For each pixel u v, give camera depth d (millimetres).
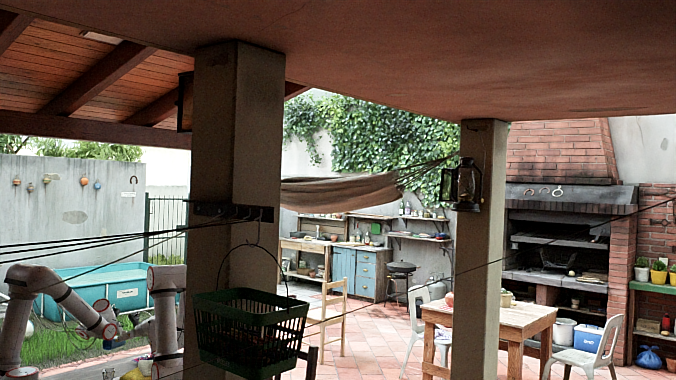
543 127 6596
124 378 2687
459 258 2782
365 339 6345
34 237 7560
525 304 4939
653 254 5916
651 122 6297
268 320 1143
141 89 3801
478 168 2625
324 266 9319
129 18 1245
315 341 6172
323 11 1138
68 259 7940
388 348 6017
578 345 5972
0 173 7196
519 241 6490
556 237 6434
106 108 4031
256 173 1449
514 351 4205
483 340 2688
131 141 3993
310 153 9811
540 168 6544
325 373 5140
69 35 2930
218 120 1419
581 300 6509
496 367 2816
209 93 1447
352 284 8518
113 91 3757
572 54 1406
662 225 5865
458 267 2785
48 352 5396
